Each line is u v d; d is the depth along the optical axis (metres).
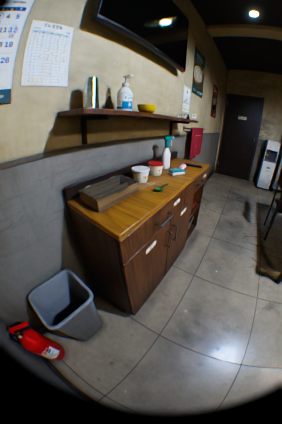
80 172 0.703
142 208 0.651
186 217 1.179
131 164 1.045
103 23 0.461
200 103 1.972
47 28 0.313
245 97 3.125
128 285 0.608
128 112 0.601
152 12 0.630
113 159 0.885
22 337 0.233
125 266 0.554
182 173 1.105
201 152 2.542
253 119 3.195
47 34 0.329
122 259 0.527
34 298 0.448
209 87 2.176
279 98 2.734
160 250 0.855
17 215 0.444
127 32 0.572
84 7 0.380
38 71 0.381
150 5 0.589
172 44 0.914
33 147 0.470
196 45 1.438
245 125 3.333
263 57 2.059
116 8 0.444
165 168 1.205
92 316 0.574
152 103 1.075
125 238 0.516
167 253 0.990
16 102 0.355
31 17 0.223
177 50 0.992
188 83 1.507
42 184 0.536
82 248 0.736
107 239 0.529
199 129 1.898
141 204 0.681
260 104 3.004
